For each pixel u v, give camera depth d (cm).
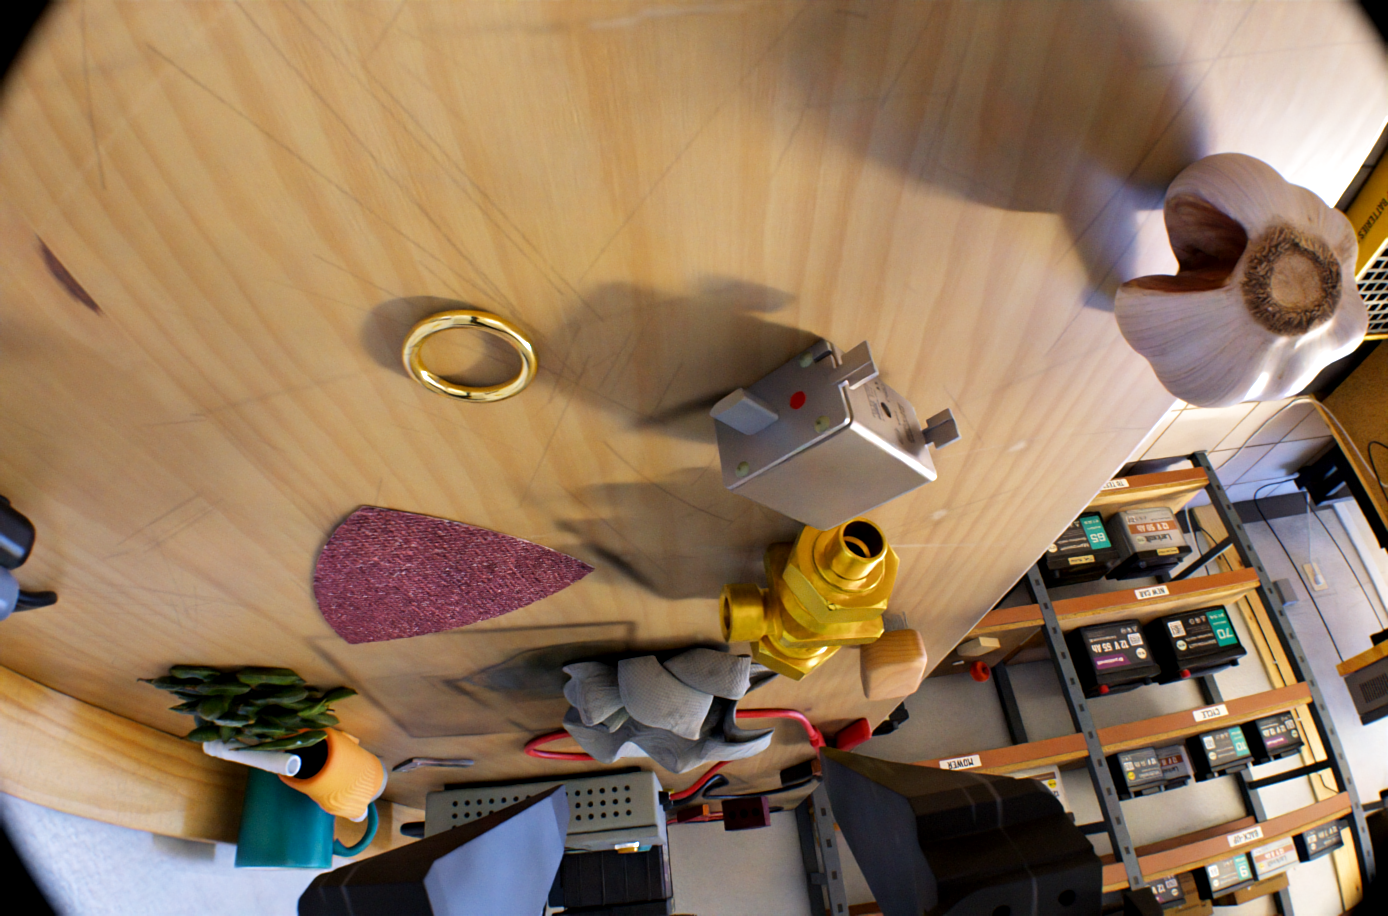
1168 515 231.8
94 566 25.6
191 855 50.8
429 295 16.3
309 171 13.1
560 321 17.6
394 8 10.8
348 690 40.8
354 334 17.1
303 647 35.3
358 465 21.9
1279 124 14.4
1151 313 14.6
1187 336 14.3
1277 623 194.5
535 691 46.4
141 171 12.4
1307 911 187.2
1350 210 134.8
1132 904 11.1
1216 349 14.1
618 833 73.4
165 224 13.5
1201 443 222.5
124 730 44.2
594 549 29.0
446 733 54.9
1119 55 12.8
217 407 18.7
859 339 19.5
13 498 21.0
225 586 28.2
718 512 27.5
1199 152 15.0
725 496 26.4
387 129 12.7
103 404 17.8
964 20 12.1
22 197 12.2
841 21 12.0
